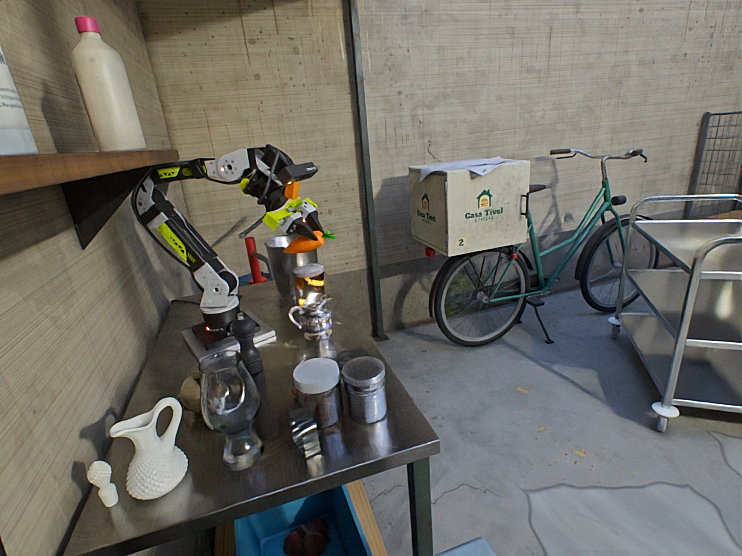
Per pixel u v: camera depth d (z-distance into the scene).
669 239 1.770
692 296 1.415
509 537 1.294
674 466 1.493
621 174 2.899
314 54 2.044
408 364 2.309
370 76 2.161
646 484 1.432
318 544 1.086
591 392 1.932
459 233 1.868
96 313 0.772
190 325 1.119
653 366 1.794
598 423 1.735
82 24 0.586
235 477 0.589
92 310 0.757
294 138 2.142
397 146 2.328
